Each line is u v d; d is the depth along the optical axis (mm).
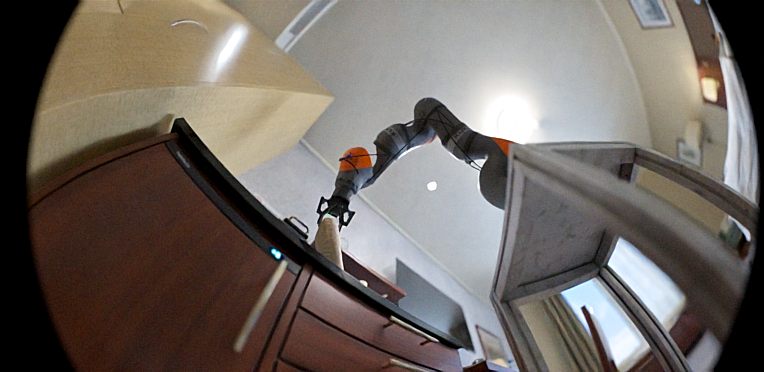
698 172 102
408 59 1737
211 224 289
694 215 905
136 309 103
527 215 319
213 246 269
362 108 1910
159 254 176
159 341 107
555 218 367
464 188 2213
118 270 104
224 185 363
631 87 1614
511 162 328
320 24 1581
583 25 1412
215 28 601
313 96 1168
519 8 1459
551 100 1827
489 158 709
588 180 160
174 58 292
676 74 721
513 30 1570
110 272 90
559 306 2030
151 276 148
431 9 1537
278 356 235
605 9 1187
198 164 344
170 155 273
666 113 1239
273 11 1298
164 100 261
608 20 1273
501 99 1858
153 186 214
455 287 2476
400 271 1530
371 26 1610
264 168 1295
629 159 276
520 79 1768
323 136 2003
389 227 2266
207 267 237
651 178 1916
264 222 394
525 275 424
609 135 1924
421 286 1600
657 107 1375
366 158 847
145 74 194
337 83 1815
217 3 882
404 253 2092
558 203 354
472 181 2184
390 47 1693
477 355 1598
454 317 1610
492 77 1779
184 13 417
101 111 106
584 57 1582
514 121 1836
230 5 1159
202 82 358
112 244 109
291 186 1420
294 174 1549
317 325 327
